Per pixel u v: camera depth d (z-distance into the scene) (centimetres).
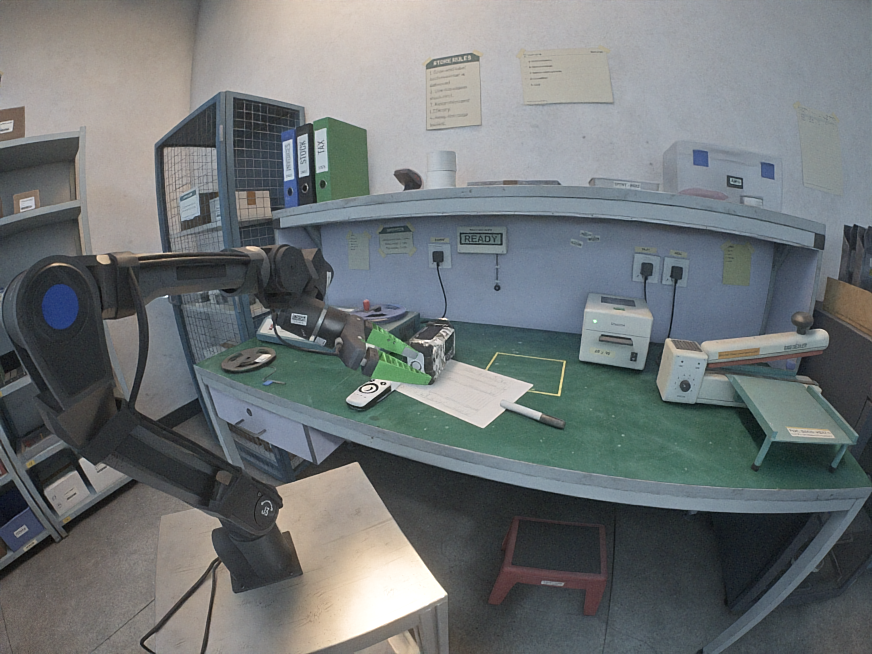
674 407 60.2
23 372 74.2
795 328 58.3
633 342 74.8
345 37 104.8
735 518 78.4
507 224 104.2
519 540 92.6
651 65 69.1
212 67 138.6
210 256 24.6
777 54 43.5
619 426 57.0
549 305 107.4
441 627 35.3
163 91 135.4
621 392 68.6
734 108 61.5
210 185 168.0
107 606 61.0
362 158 115.8
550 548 87.8
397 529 42.3
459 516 130.0
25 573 49.1
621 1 62.5
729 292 79.0
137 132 130.4
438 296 123.6
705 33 54.6
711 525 98.9
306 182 105.0
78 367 12.7
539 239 101.6
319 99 120.3
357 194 116.6
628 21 65.2
